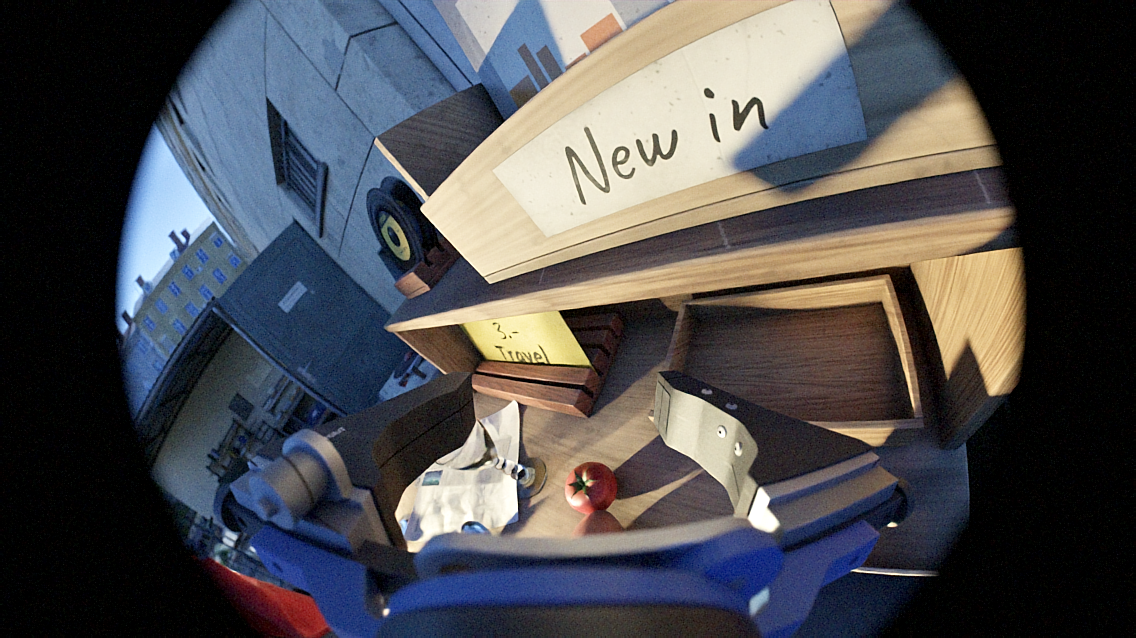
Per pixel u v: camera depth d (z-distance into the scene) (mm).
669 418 109
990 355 69
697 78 78
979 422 79
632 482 293
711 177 104
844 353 228
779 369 269
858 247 71
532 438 429
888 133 57
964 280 97
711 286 116
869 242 68
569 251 175
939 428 124
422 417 92
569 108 107
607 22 152
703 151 98
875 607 81
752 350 305
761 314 325
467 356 613
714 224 119
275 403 3819
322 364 2230
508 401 530
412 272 397
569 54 180
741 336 327
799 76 62
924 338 169
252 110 1036
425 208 201
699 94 82
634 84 89
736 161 95
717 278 112
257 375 3637
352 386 2415
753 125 82
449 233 213
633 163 115
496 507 366
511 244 193
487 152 141
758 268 99
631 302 449
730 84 75
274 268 1965
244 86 878
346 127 903
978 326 83
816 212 85
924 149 51
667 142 102
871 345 211
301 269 2165
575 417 411
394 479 73
